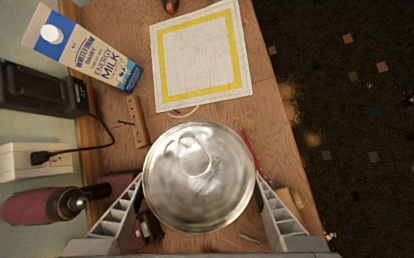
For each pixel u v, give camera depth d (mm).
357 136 1212
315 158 1259
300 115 1309
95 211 533
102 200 505
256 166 480
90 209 520
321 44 1320
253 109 503
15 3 505
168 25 592
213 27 552
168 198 153
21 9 514
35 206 329
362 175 1185
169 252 521
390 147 1164
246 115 506
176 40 579
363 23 1269
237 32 532
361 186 1181
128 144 588
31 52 504
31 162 396
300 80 1331
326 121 1265
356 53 1260
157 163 150
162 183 152
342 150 1225
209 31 554
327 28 1321
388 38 1225
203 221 158
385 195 1147
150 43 604
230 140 160
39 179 442
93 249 106
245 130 503
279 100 488
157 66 587
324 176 1236
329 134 1253
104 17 662
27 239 396
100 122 603
